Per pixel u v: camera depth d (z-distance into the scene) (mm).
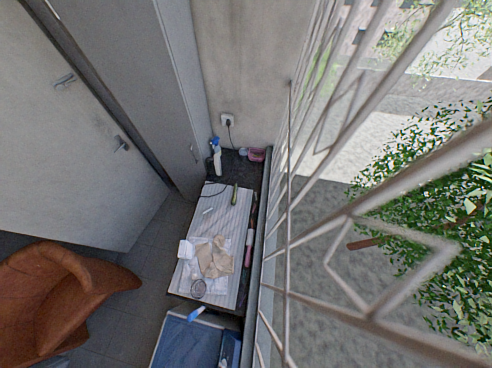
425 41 136
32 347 1045
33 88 756
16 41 673
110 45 620
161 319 1454
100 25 569
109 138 1158
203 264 919
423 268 108
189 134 955
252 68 839
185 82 747
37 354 1036
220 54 816
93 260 1228
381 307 134
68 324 1104
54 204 977
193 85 831
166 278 1621
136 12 517
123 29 565
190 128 911
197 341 1095
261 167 1309
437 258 102
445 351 88
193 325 1156
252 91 943
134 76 710
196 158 1156
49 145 871
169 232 1859
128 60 655
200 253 950
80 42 634
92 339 1382
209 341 1097
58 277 1247
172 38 602
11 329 1011
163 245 1785
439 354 91
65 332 1097
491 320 2546
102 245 1394
